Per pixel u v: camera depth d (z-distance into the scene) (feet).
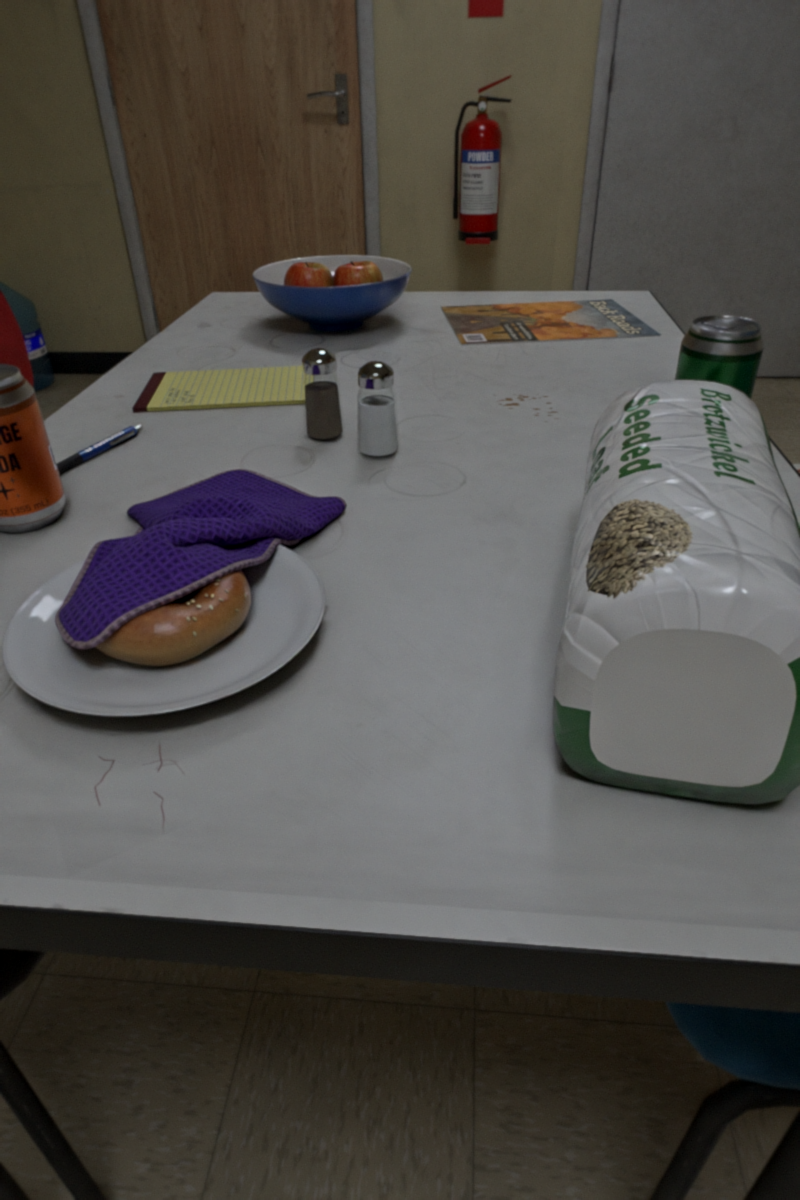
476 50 8.530
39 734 1.373
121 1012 3.363
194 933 1.069
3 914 1.089
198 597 1.512
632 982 1.034
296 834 1.175
